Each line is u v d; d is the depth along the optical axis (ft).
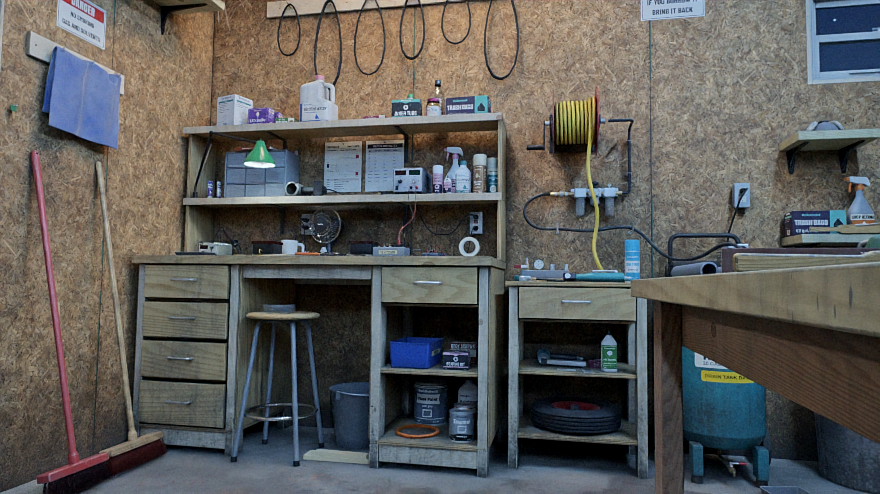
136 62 9.207
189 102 10.523
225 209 10.955
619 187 9.511
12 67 7.124
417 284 8.057
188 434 8.705
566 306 8.090
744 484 7.628
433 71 10.288
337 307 10.376
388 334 9.000
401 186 9.357
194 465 8.103
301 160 10.700
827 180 8.889
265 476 7.687
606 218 9.522
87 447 8.257
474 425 8.485
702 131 9.304
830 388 1.613
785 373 1.936
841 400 1.550
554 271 9.334
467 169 9.440
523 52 9.979
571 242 9.613
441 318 9.978
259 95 10.960
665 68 9.482
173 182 10.089
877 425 1.374
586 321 8.123
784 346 1.945
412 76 10.362
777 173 9.039
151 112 9.546
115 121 8.493
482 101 9.374
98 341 8.453
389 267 8.155
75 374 8.052
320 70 10.736
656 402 3.764
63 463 7.858
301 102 10.069
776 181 9.034
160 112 9.760
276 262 8.465
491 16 10.135
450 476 7.787
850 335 1.502
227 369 8.733
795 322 1.213
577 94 9.746
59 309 7.795
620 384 9.314
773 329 2.045
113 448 7.559
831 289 1.047
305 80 10.785
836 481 7.679
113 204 8.735
